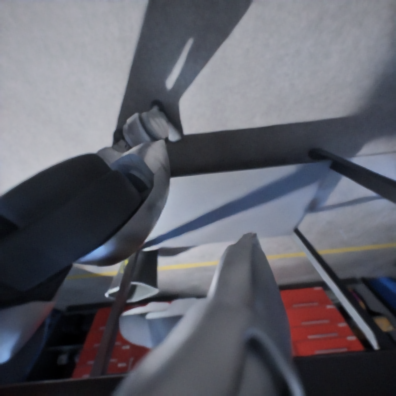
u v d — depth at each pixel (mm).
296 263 1744
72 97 609
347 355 211
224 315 65
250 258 108
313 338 1656
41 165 788
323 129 754
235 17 496
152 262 1144
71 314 2149
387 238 1496
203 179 708
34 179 97
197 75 587
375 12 508
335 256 1687
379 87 650
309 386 192
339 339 1632
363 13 508
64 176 105
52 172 101
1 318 104
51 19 476
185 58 554
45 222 100
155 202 179
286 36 532
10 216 102
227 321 62
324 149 825
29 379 1654
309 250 912
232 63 571
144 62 554
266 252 1533
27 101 609
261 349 70
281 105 673
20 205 98
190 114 674
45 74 559
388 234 1447
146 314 117
